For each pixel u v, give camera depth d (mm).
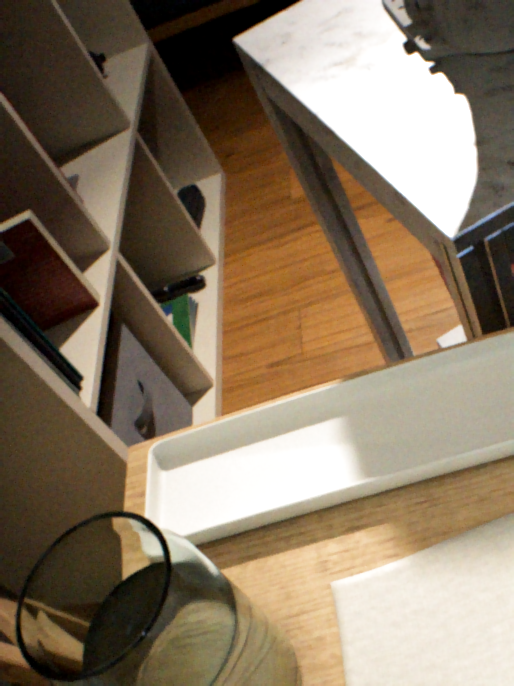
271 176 1894
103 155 1388
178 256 1687
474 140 587
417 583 396
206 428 465
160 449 472
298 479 443
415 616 388
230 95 2161
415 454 431
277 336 1601
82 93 1338
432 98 630
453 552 399
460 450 425
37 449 1056
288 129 848
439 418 439
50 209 1141
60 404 993
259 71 753
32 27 1222
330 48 716
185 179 1904
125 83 1521
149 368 1365
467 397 441
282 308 1639
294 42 741
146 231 1617
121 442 1115
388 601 395
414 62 666
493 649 370
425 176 579
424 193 569
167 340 1412
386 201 636
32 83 1303
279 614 408
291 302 1641
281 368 1553
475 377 447
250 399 1533
